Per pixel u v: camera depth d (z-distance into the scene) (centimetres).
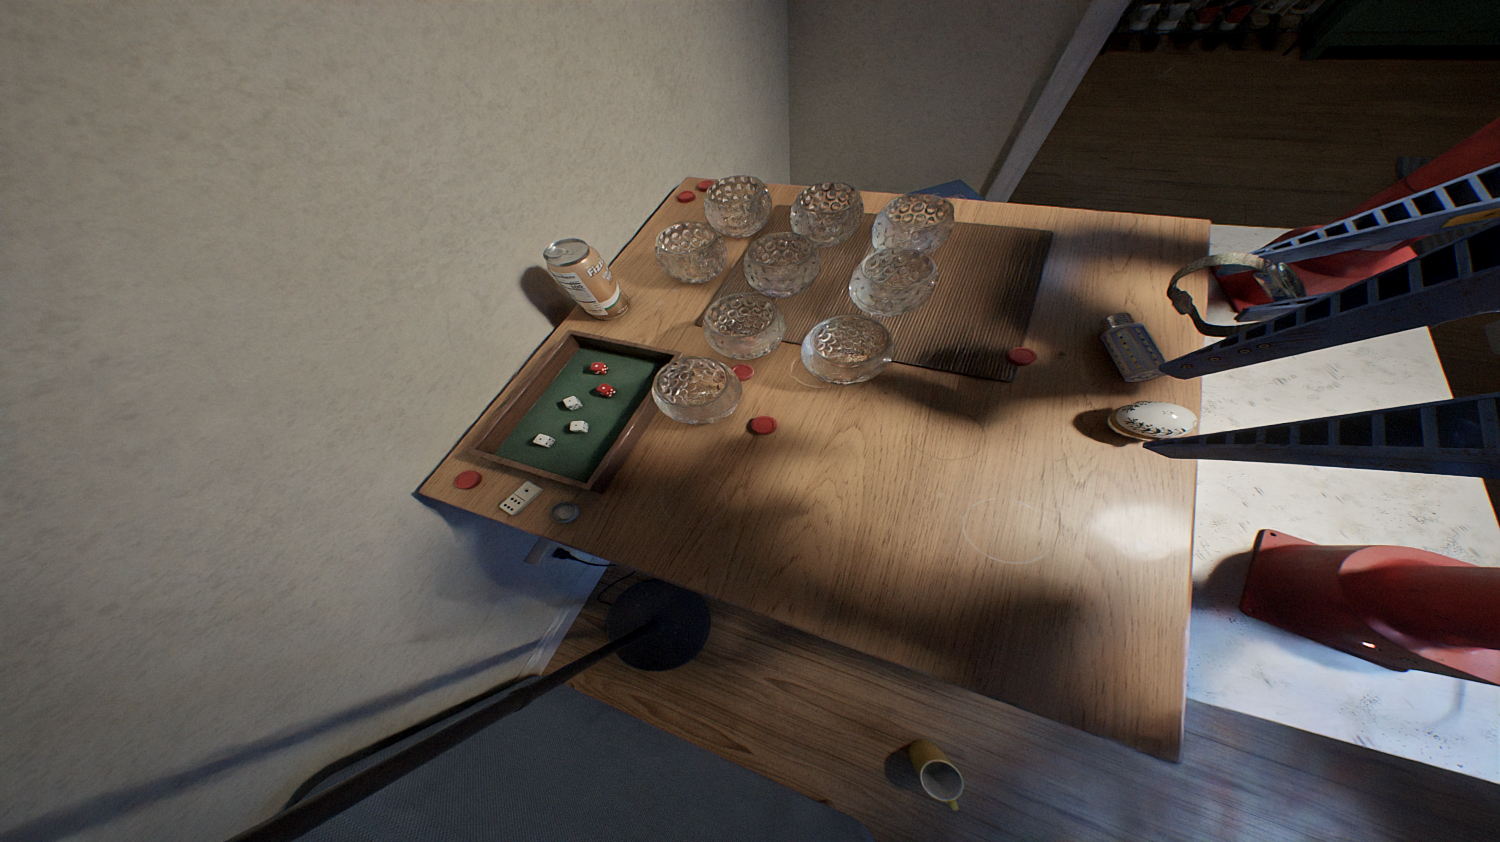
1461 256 14.9
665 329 54.5
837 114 100.6
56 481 26.7
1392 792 74.5
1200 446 19.3
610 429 47.8
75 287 24.5
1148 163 157.8
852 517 40.1
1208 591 41.9
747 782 73.5
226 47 26.0
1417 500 43.4
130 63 23.3
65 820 33.6
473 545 63.5
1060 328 47.2
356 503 44.7
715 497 42.7
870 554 38.3
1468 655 32.0
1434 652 32.3
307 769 52.5
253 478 35.8
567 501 44.6
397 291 40.1
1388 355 51.0
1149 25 197.5
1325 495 44.7
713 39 67.1
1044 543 37.0
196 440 31.7
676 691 95.4
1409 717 35.9
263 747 46.2
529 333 56.9
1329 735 36.0
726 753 88.9
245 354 32.3
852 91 94.7
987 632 34.3
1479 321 113.2
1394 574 33.9
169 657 35.5
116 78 23.1
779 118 100.2
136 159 24.7
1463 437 13.2
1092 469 39.5
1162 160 157.6
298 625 44.3
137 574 31.7
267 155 29.2
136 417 28.6
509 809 52.4
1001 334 47.5
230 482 34.5
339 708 53.2
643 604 102.5
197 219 27.6
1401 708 36.2
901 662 34.1
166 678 35.9
